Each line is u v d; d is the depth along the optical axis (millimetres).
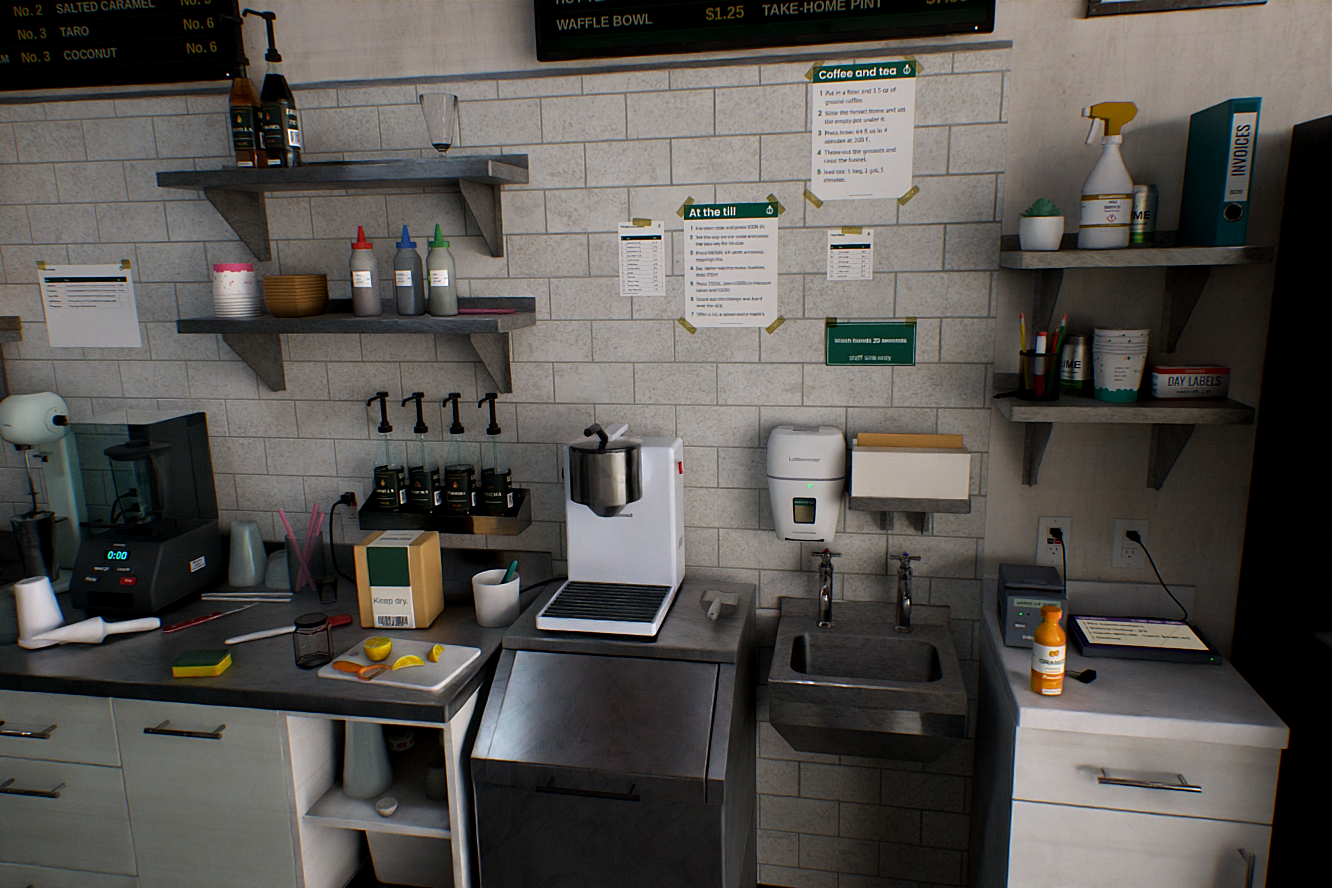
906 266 2055
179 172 2080
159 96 2307
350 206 2276
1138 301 1983
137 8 2210
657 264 2160
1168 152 1914
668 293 2170
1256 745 1636
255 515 2514
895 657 2138
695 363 2194
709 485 2249
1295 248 1806
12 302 2518
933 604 2205
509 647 1946
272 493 2489
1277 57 1844
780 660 2025
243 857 1948
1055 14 1901
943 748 1964
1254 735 1633
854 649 2155
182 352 2451
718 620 2001
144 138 2343
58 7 2248
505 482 2268
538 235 2202
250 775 1900
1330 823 1639
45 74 2292
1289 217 1834
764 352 2156
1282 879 1813
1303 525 1749
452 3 2129
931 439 2029
